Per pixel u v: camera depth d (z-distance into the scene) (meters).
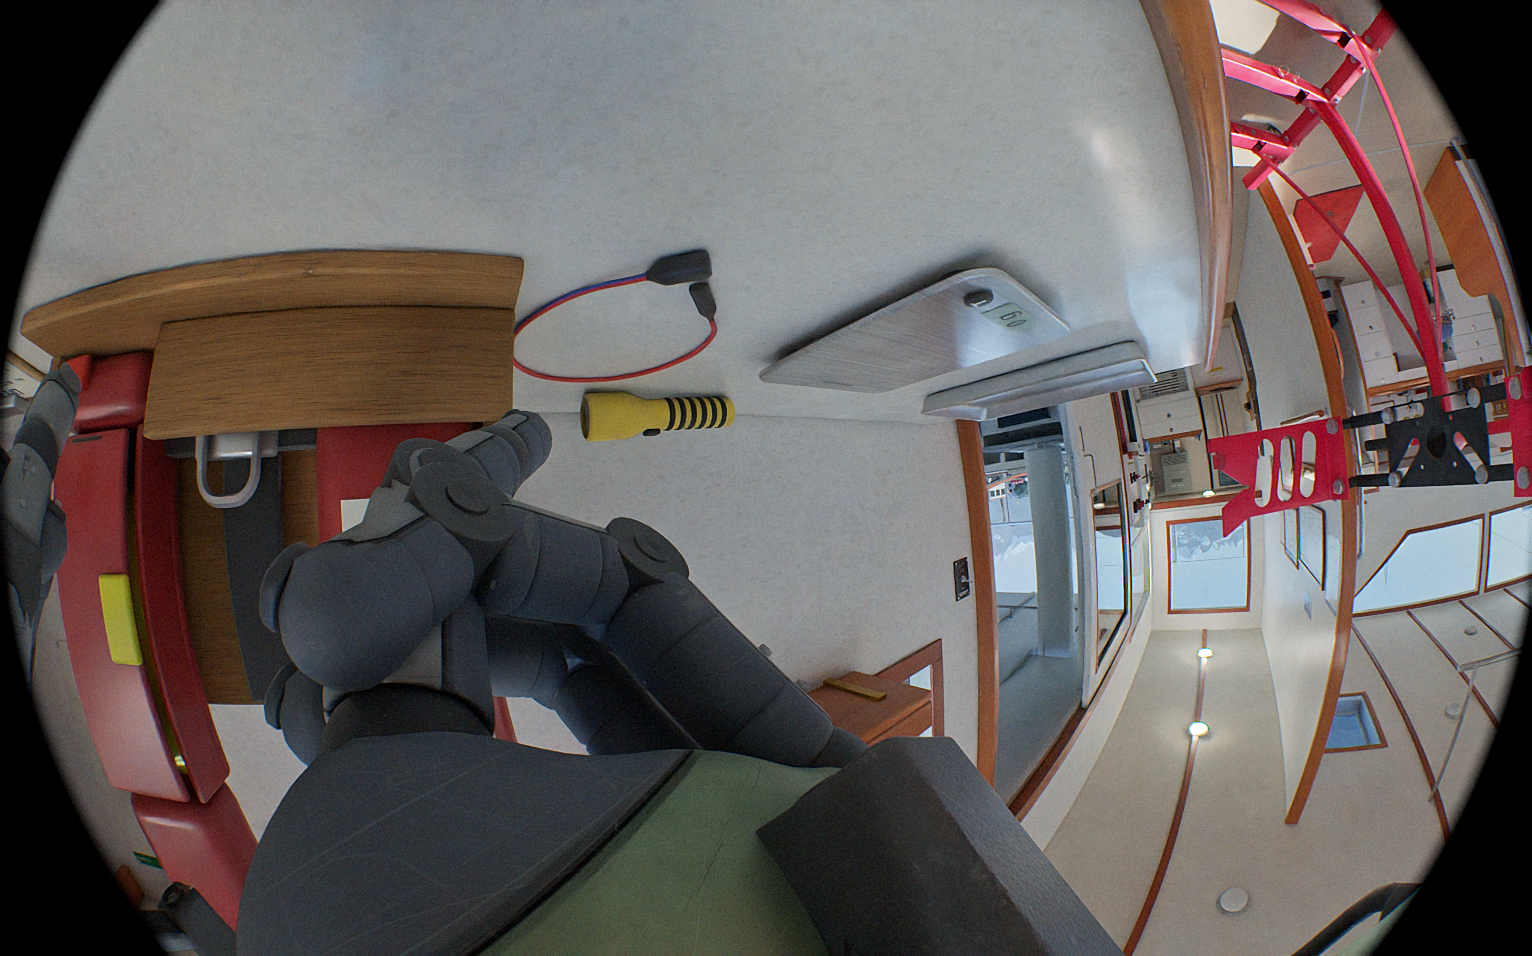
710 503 0.547
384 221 0.113
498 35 0.062
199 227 0.054
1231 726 1.357
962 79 0.096
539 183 0.126
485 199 0.125
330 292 0.123
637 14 0.069
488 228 0.142
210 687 0.101
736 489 0.572
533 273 0.184
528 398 0.378
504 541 0.051
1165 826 1.010
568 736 0.400
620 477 0.482
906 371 0.383
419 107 0.074
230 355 0.097
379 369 0.147
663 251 0.189
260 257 0.089
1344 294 1.214
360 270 0.121
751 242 0.192
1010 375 0.474
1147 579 2.919
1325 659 0.700
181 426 0.078
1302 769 0.623
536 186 0.127
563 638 0.073
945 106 0.109
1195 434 2.785
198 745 0.069
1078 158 0.124
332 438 0.144
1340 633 0.615
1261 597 2.155
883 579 0.721
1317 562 0.913
